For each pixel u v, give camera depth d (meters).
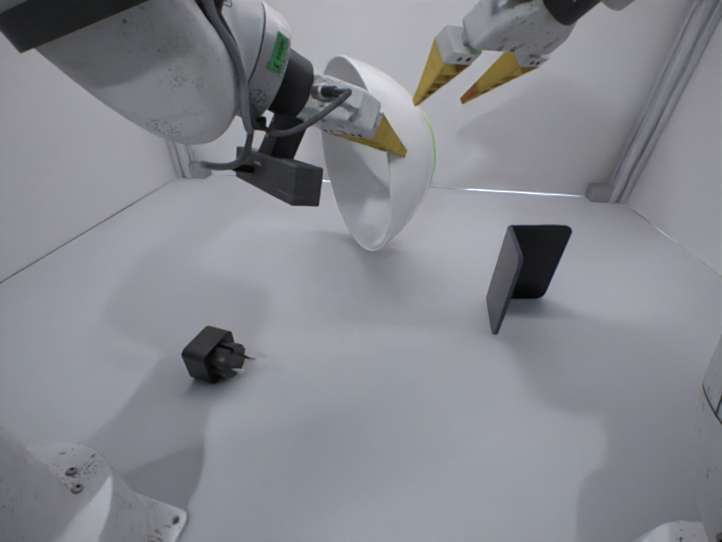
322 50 0.725
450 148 0.812
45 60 0.542
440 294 0.503
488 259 0.587
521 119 0.760
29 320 0.439
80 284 0.505
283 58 0.229
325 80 0.255
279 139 0.274
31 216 0.540
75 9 0.128
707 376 0.074
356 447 0.312
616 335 0.439
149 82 0.166
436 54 0.286
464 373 0.384
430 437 0.321
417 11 0.670
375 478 0.290
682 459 0.309
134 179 0.748
